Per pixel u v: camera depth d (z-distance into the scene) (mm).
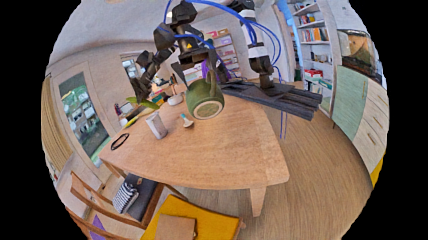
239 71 3411
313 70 1162
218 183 191
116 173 619
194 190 891
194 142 335
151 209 427
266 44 2863
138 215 326
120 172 615
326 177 470
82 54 692
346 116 506
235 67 3559
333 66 629
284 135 1128
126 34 1562
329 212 205
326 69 948
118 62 1783
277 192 631
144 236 210
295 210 424
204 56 263
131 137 543
